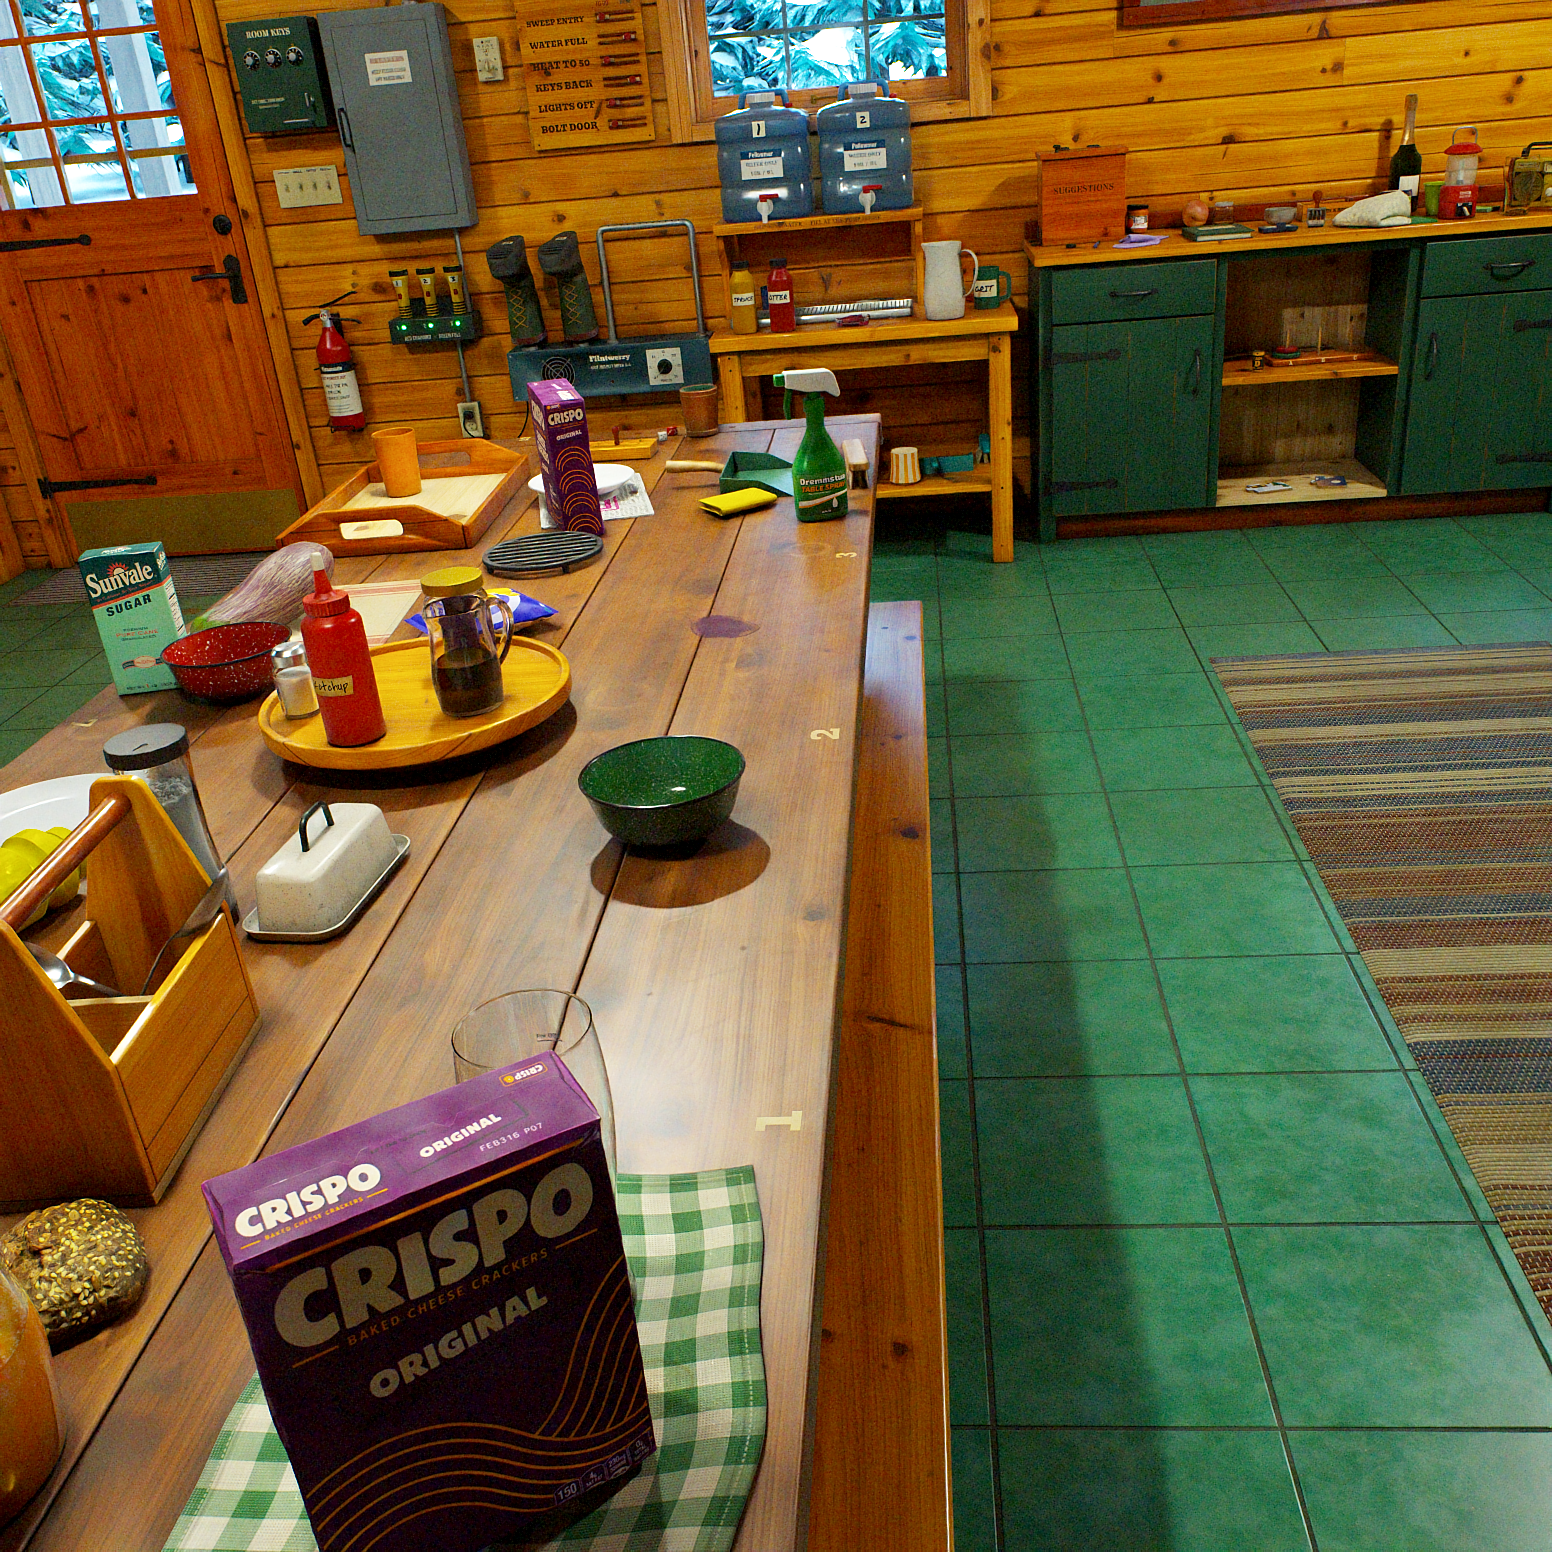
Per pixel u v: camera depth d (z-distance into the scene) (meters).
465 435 4.922
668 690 1.655
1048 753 3.186
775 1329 0.795
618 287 4.711
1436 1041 2.168
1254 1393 1.641
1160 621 3.857
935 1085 1.468
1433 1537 1.467
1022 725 3.331
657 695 1.644
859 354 4.189
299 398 4.930
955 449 4.753
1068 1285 1.807
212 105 4.556
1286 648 3.614
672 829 1.263
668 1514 0.694
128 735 1.184
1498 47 4.228
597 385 4.707
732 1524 0.686
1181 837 2.800
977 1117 2.109
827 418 2.891
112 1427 0.773
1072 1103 2.119
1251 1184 1.939
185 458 5.084
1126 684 3.494
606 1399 0.689
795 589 1.942
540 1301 0.654
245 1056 1.072
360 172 4.513
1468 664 3.416
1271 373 4.305
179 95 4.551
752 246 4.624
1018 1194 1.959
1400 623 3.700
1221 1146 2.010
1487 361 4.196
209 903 1.020
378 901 1.267
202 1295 0.856
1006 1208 1.937
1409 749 3.044
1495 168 4.371
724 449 2.723
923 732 2.247
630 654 1.771
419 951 1.186
